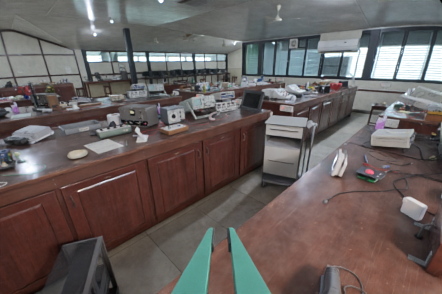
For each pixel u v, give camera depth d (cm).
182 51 1334.7
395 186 111.3
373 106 461.8
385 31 570.6
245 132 270.2
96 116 340.6
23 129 197.1
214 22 713.7
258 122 285.5
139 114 220.4
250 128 275.1
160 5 550.9
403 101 321.5
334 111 500.4
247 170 297.8
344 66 690.3
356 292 61.0
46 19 646.0
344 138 447.3
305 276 65.9
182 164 208.7
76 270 110.5
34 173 132.9
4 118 282.1
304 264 69.8
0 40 782.4
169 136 197.0
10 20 643.4
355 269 67.8
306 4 504.9
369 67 618.8
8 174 132.2
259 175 305.2
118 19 705.7
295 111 351.2
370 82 628.5
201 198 253.4
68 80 972.8
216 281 64.9
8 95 795.5
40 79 902.4
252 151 293.4
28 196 128.5
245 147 278.9
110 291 148.3
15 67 837.0
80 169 145.3
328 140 437.2
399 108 300.5
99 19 699.1
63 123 311.5
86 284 102.8
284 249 75.6
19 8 521.7
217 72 1606.7
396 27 553.0
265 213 94.0
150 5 549.0
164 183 199.1
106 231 170.2
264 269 68.4
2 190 117.6
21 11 553.4
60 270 152.7
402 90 581.8
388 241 78.1
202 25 761.0
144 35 935.7
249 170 314.0
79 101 384.1
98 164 153.0
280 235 81.8
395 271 66.8
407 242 77.4
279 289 62.2
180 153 203.2
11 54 816.4
